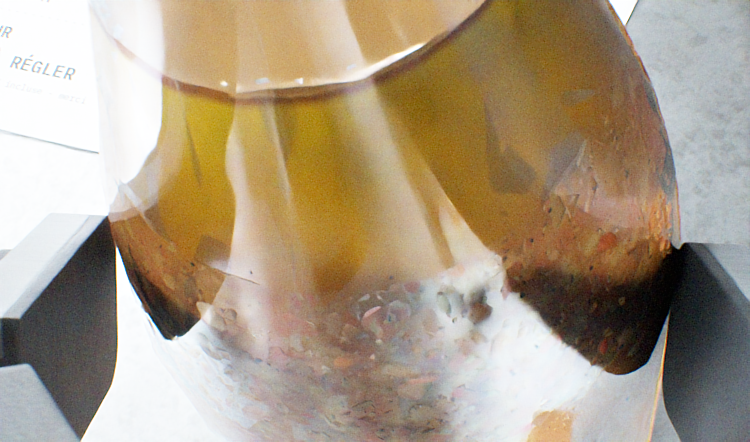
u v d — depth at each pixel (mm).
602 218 116
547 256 112
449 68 93
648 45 270
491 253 108
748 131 256
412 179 99
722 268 128
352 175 97
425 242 104
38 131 284
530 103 101
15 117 287
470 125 97
